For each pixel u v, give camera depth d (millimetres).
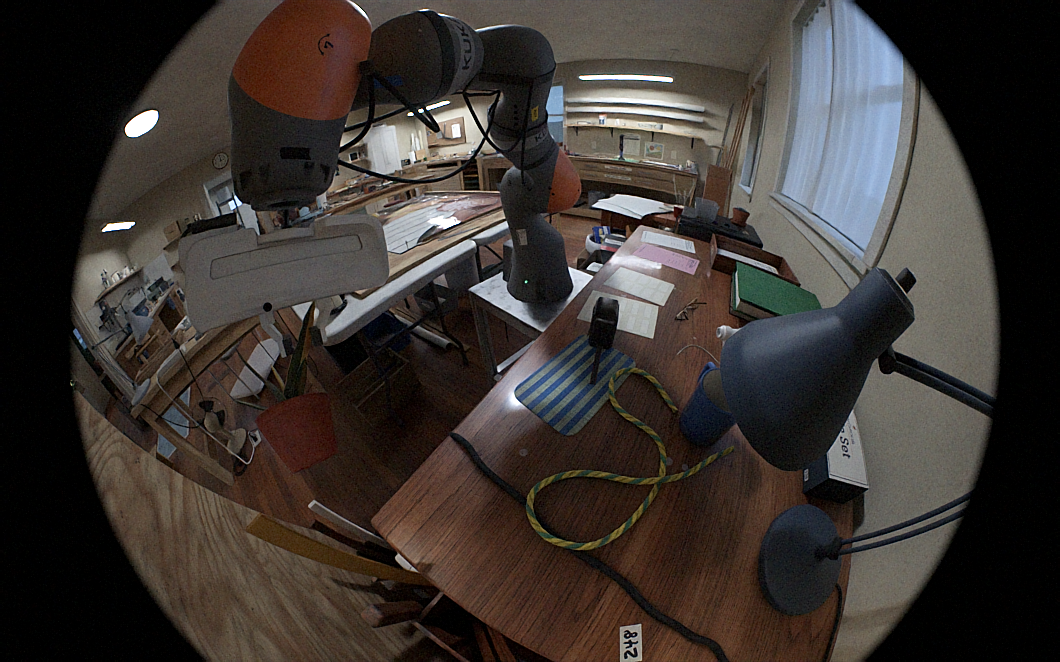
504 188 706
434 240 1021
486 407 420
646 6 922
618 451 353
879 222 248
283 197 134
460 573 232
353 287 218
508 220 777
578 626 181
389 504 293
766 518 235
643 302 626
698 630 149
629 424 385
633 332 543
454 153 4412
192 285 94
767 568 173
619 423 388
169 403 466
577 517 286
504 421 400
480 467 329
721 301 630
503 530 276
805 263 672
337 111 132
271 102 82
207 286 106
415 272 846
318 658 132
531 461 349
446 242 989
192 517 153
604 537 259
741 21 686
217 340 700
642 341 523
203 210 1826
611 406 412
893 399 189
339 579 412
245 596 133
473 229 1088
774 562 175
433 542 260
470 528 277
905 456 123
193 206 1634
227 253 115
